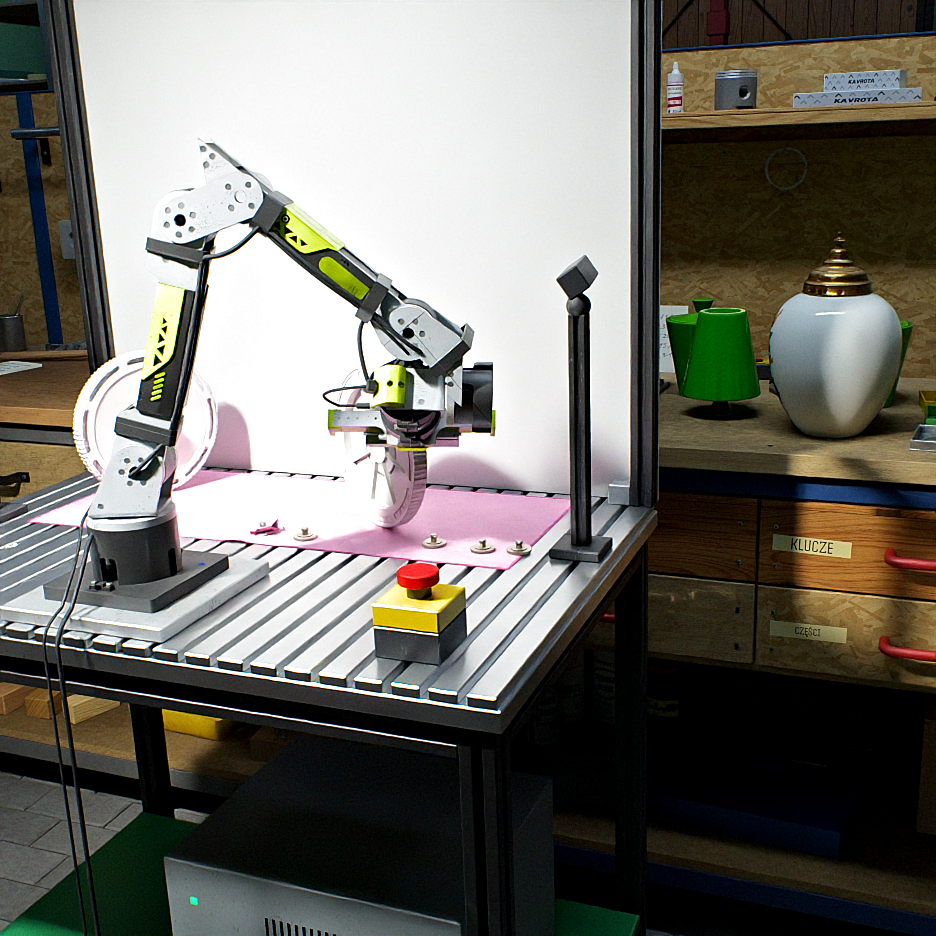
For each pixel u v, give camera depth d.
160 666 1.142
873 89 1.927
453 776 1.558
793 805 2.046
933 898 1.789
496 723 1.016
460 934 1.266
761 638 1.760
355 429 1.303
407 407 1.191
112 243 1.754
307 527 1.443
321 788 1.541
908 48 1.996
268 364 1.709
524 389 1.571
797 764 2.095
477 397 1.188
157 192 1.702
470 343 1.183
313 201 1.613
